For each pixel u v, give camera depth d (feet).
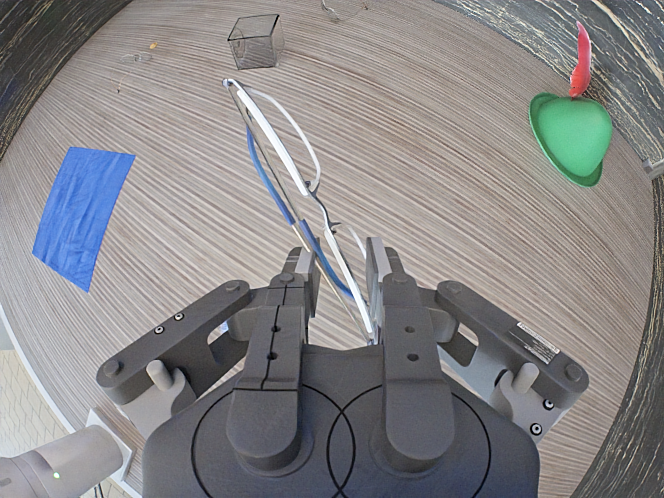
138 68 1.401
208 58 1.384
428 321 0.206
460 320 0.245
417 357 0.174
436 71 1.363
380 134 1.254
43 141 1.307
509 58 1.443
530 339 0.190
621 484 0.507
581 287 1.108
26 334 1.001
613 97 1.177
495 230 1.165
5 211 1.184
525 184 1.219
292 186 1.195
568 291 1.104
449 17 1.520
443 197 1.192
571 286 1.109
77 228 1.149
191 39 1.443
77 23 1.320
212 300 0.263
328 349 0.213
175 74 1.363
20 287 1.065
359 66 1.353
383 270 0.323
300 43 1.398
